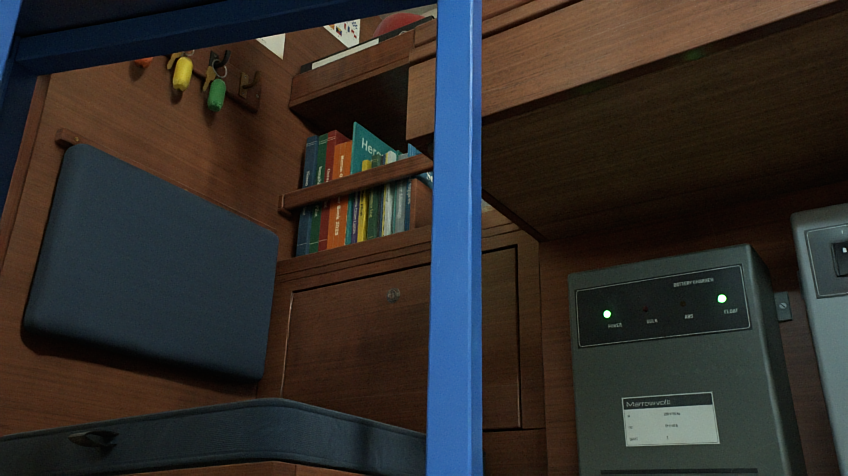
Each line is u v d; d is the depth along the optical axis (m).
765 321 0.733
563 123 0.716
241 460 0.702
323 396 1.223
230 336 1.223
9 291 1.001
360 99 1.490
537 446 0.998
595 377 0.794
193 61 1.323
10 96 0.661
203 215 1.225
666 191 0.842
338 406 1.199
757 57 0.624
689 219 0.884
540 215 0.906
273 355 1.314
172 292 1.146
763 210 0.844
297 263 1.360
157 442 0.764
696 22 0.619
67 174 1.062
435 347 0.451
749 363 0.720
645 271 0.803
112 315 1.058
